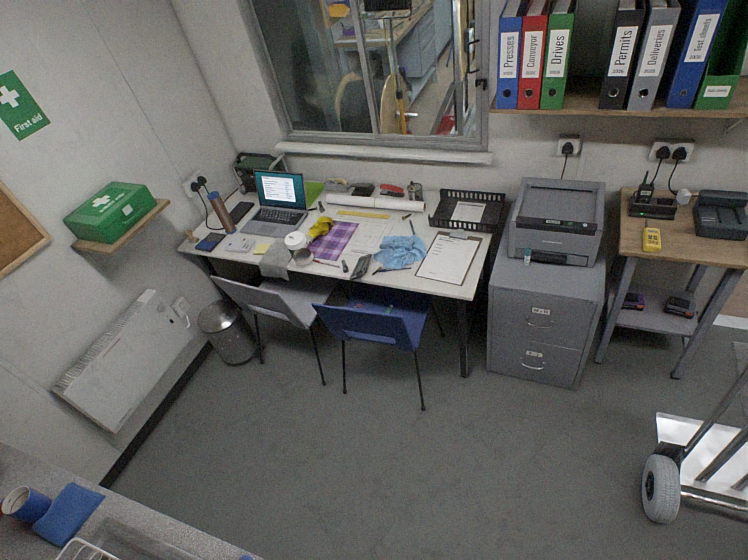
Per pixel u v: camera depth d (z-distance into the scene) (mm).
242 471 2249
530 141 2064
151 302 2247
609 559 1763
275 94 2401
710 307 1876
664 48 1387
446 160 2204
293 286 2481
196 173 2483
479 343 2579
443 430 2242
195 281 2638
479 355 2522
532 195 2041
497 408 2281
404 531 1944
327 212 2458
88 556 1205
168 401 2576
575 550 1801
